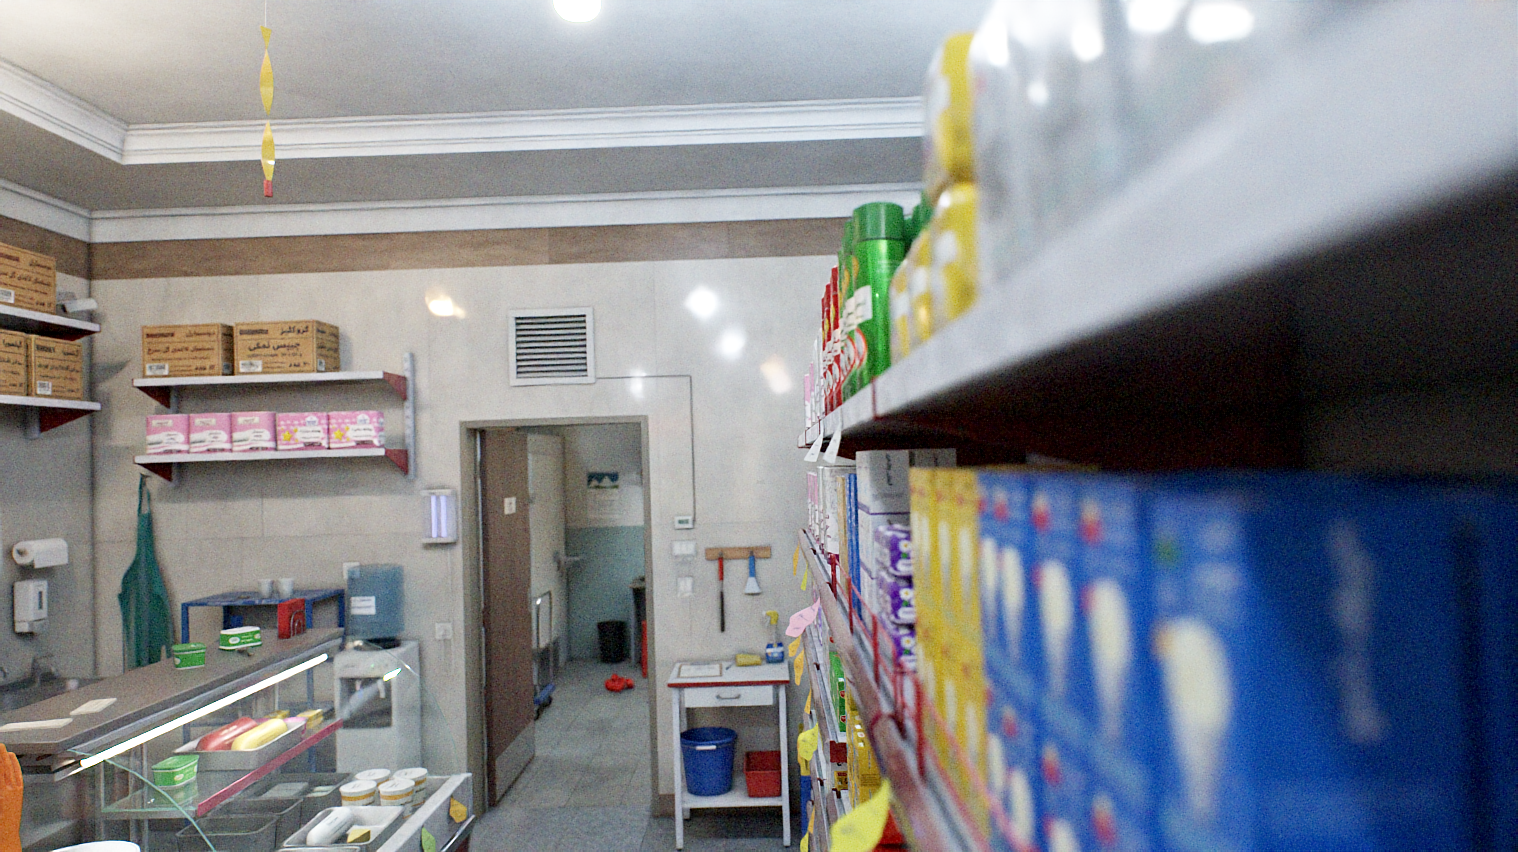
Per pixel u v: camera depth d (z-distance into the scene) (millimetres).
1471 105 142
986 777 631
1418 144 154
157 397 5048
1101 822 394
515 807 5347
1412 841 269
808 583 5149
